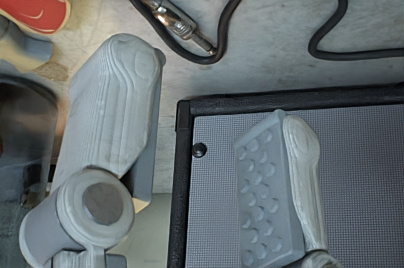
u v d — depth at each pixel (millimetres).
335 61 450
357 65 454
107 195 97
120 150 104
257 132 140
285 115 138
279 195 127
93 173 98
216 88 496
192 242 445
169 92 506
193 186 462
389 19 400
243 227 133
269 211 127
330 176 441
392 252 410
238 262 431
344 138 449
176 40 435
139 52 116
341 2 377
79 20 418
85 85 116
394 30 411
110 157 103
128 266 728
